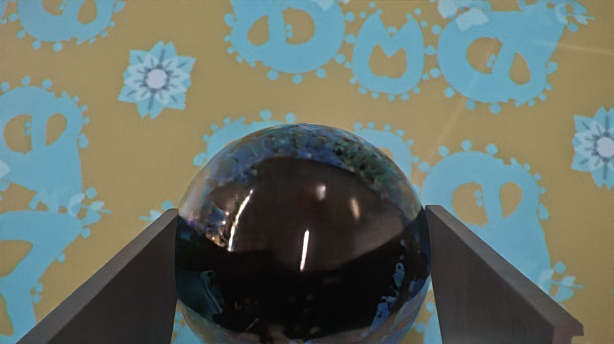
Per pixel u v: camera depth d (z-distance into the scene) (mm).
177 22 202
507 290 78
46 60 200
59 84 198
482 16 199
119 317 84
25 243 186
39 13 205
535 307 68
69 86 198
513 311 76
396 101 193
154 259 106
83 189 189
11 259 185
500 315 81
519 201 184
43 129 195
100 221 187
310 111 193
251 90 195
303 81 195
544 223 182
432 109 192
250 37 200
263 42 199
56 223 187
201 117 194
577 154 187
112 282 82
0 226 187
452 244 109
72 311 69
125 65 199
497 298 82
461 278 102
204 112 194
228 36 200
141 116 194
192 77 197
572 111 190
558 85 193
